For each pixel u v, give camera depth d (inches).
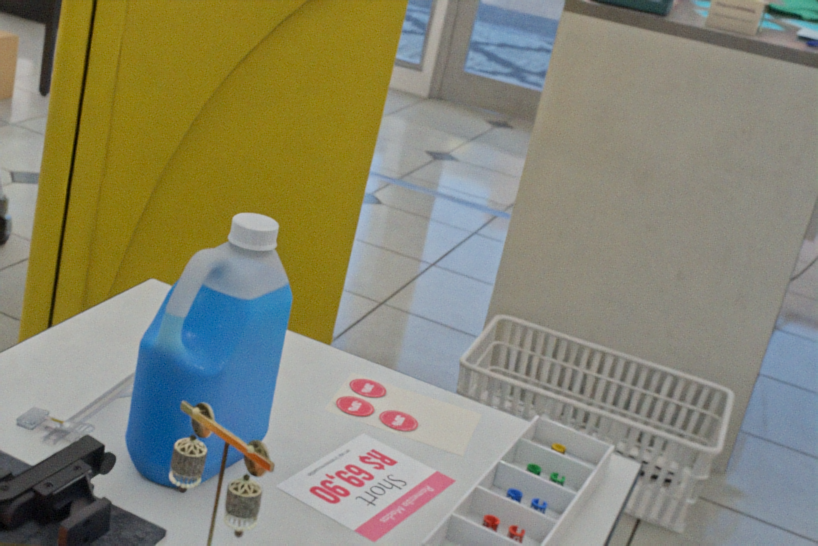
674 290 99.61
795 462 105.01
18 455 40.47
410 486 42.62
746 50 92.95
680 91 95.97
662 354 101.25
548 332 104.09
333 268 83.57
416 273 134.18
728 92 94.25
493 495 40.96
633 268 100.86
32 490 36.26
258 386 40.98
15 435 41.64
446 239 147.02
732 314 97.76
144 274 83.83
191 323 39.36
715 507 95.25
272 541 38.15
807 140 92.24
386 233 145.49
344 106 79.74
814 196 92.86
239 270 41.52
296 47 78.45
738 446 106.17
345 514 40.24
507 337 105.98
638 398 101.73
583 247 102.55
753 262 96.09
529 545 40.12
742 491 98.46
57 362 47.22
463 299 128.98
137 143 79.94
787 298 146.81
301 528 39.10
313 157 80.92
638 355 102.26
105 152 80.01
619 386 103.66
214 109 79.87
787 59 91.69
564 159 101.70
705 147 95.97
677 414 101.73
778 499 98.16
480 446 46.33
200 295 39.66
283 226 82.57
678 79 95.85
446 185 169.44
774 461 104.53
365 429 46.12
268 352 40.78
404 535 39.68
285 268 83.60
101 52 77.31
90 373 46.80
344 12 77.67
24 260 119.81
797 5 114.90
